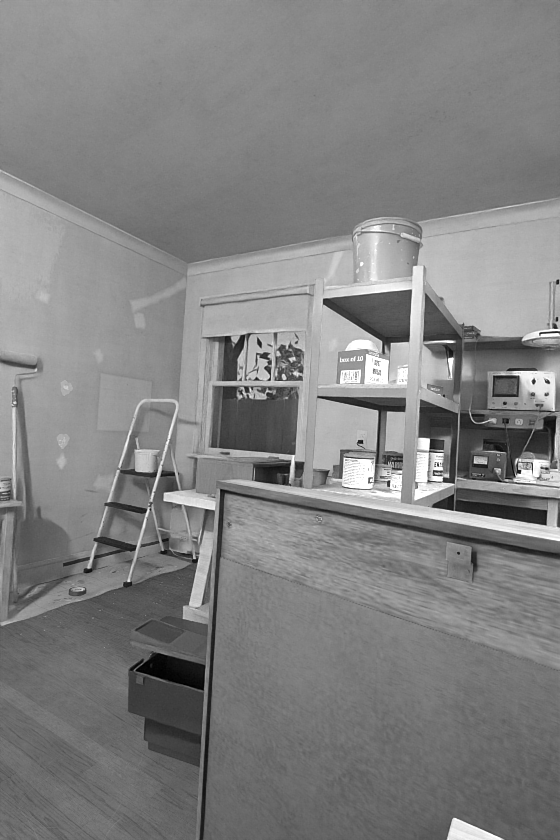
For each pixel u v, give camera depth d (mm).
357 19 1453
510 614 691
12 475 2595
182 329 3897
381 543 841
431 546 779
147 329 3561
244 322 3514
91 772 1342
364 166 2276
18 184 2612
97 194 2718
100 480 3242
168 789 1299
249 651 1039
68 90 1850
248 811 1014
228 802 1057
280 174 2396
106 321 3230
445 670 747
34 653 2007
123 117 2005
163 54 1642
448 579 756
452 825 358
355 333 3087
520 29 1444
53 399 2907
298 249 3321
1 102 1939
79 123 2061
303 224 2966
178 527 3823
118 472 3307
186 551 3662
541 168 2185
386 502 927
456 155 2135
